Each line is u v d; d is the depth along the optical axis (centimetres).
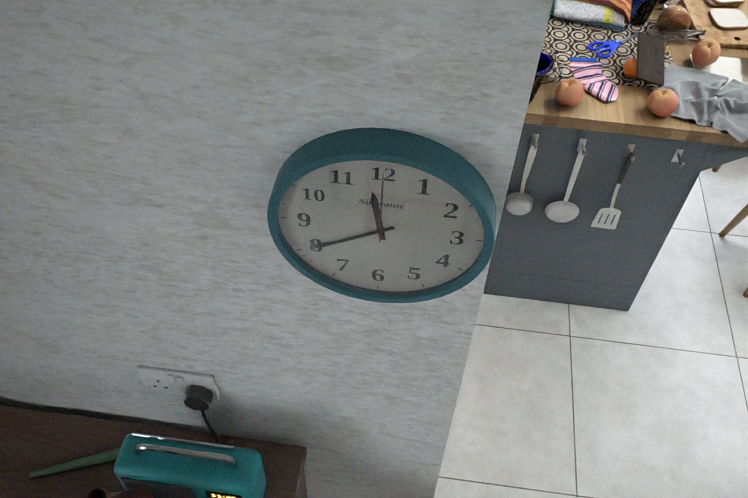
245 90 82.9
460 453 239.7
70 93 86.7
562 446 242.3
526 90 77.9
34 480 144.9
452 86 78.8
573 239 250.6
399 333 117.2
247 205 98.0
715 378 260.3
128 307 121.8
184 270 111.5
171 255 109.0
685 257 295.2
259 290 113.0
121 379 142.4
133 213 102.5
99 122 89.7
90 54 81.8
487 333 269.5
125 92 85.4
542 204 239.5
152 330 126.5
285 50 78.0
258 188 95.2
